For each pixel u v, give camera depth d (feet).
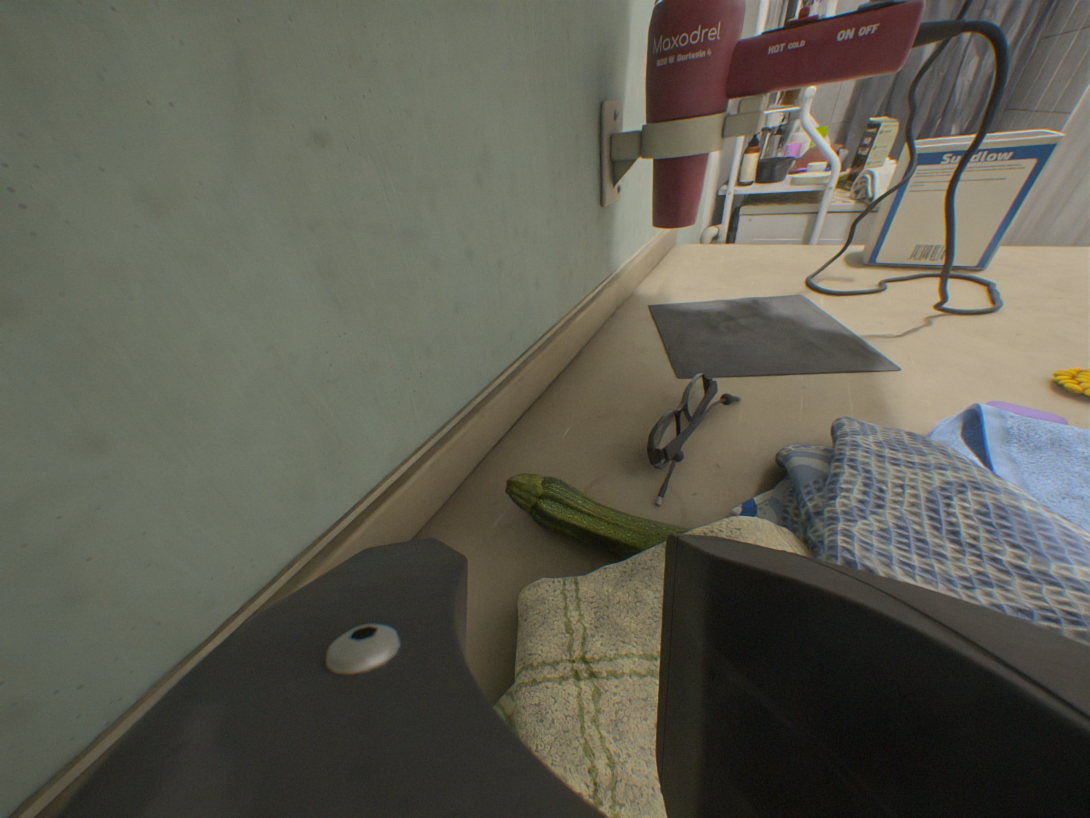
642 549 0.685
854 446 0.716
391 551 0.230
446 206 0.796
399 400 0.800
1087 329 1.208
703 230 3.795
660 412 1.127
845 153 6.695
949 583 0.472
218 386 0.514
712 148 1.211
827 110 9.837
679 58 1.089
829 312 1.512
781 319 1.503
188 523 0.519
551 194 1.147
